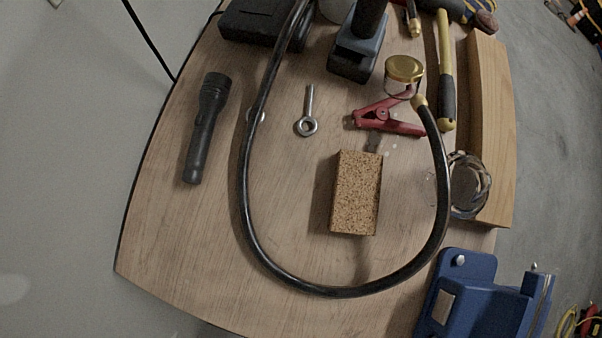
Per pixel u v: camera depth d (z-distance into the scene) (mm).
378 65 363
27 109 131
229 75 357
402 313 279
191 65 362
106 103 248
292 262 298
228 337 966
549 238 1101
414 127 322
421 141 335
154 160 326
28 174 145
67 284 204
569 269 1025
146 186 317
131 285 373
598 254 1018
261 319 279
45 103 153
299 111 343
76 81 189
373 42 283
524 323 158
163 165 324
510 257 1090
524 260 1078
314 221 310
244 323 277
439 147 243
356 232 279
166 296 281
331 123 340
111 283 309
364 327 276
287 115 342
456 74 364
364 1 215
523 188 1189
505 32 1496
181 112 343
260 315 280
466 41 379
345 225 281
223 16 329
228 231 306
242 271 294
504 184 283
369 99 349
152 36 291
